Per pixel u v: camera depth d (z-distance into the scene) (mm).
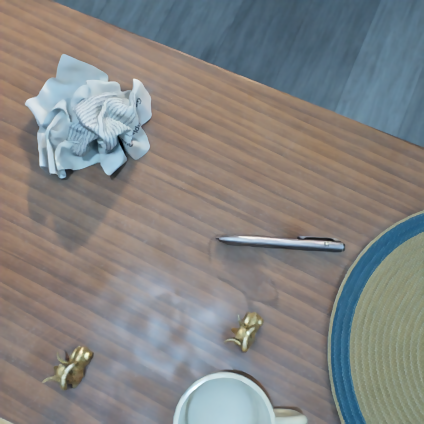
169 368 481
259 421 445
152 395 474
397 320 488
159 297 500
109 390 475
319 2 1491
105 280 504
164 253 513
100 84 537
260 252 514
